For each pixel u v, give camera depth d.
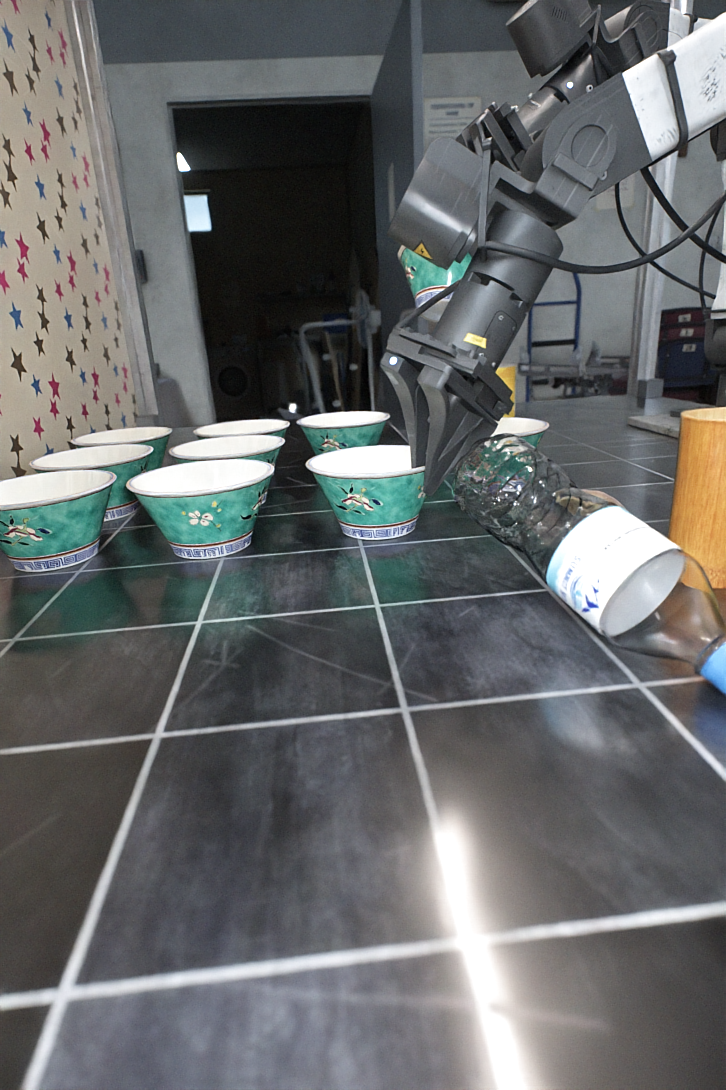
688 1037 0.152
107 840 0.224
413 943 0.180
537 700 0.290
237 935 0.185
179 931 0.188
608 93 0.383
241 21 2.863
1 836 0.229
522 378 3.554
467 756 0.256
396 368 0.429
